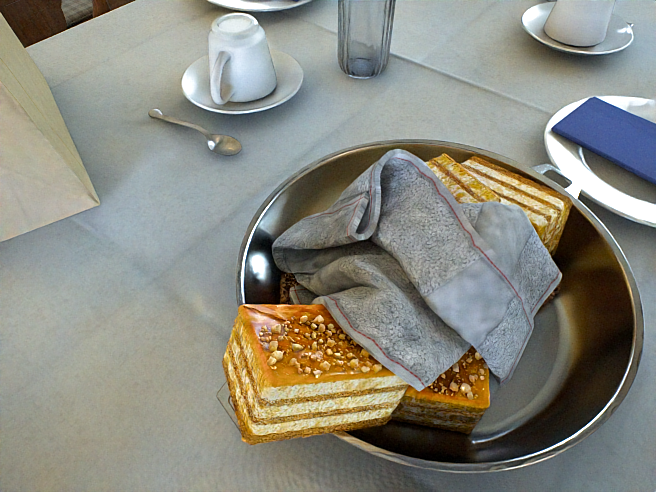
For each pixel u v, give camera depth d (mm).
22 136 380
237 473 301
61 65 605
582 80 585
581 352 341
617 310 332
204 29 664
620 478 299
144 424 320
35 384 338
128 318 372
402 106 550
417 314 270
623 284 333
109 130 521
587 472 302
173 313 375
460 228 289
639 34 658
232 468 302
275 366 224
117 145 504
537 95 564
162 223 434
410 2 719
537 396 327
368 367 243
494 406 323
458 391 281
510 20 683
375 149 423
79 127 524
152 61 611
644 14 696
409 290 288
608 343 326
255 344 235
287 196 394
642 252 415
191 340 360
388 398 263
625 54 624
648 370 345
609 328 333
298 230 350
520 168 403
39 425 319
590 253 368
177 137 513
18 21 755
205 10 702
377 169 312
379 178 312
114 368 345
